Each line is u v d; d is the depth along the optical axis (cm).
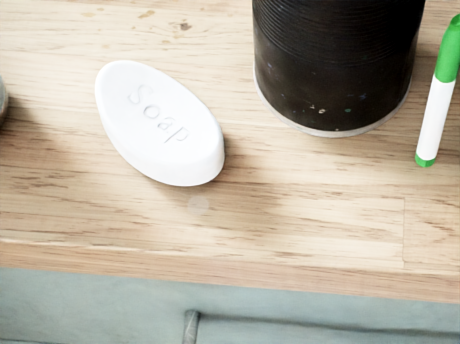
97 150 63.8
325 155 63.9
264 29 58.9
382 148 64.2
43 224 61.4
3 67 66.7
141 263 62.1
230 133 64.5
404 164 63.6
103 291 70.9
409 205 62.3
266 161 63.6
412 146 64.3
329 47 56.5
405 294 62.9
